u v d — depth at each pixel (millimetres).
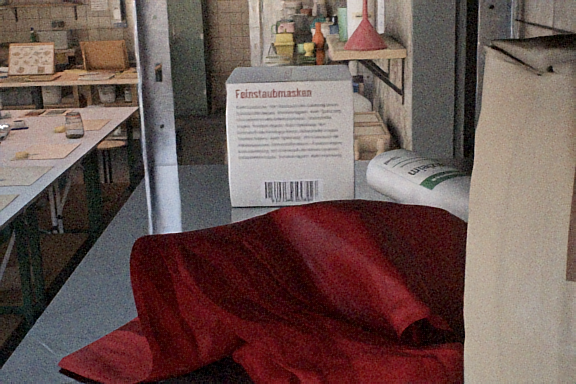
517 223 251
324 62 3562
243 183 870
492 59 273
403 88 2247
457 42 2054
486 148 275
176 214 859
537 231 239
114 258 733
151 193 944
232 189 872
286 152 860
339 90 845
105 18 10716
